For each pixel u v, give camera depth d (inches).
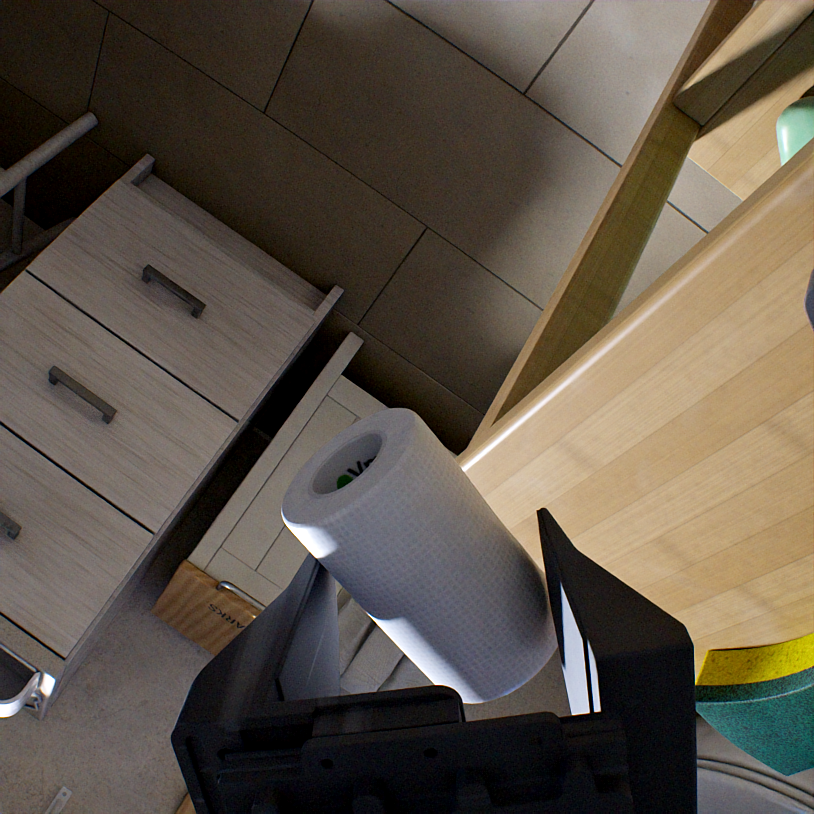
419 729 7.00
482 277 57.46
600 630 7.84
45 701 51.92
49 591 47.64
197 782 7.69
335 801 7.13
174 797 60.88
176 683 64.41
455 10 44.77
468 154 51.10
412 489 9.13
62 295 55.26
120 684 62.88
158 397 54.79
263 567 57.36
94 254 57.17
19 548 47.97
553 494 14.66
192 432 54.68
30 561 47.91
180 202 64.13
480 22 44.66
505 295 57.67
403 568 9.26
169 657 65.03
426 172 53.40
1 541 47.74
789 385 10.90
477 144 50.32
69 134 61.35
